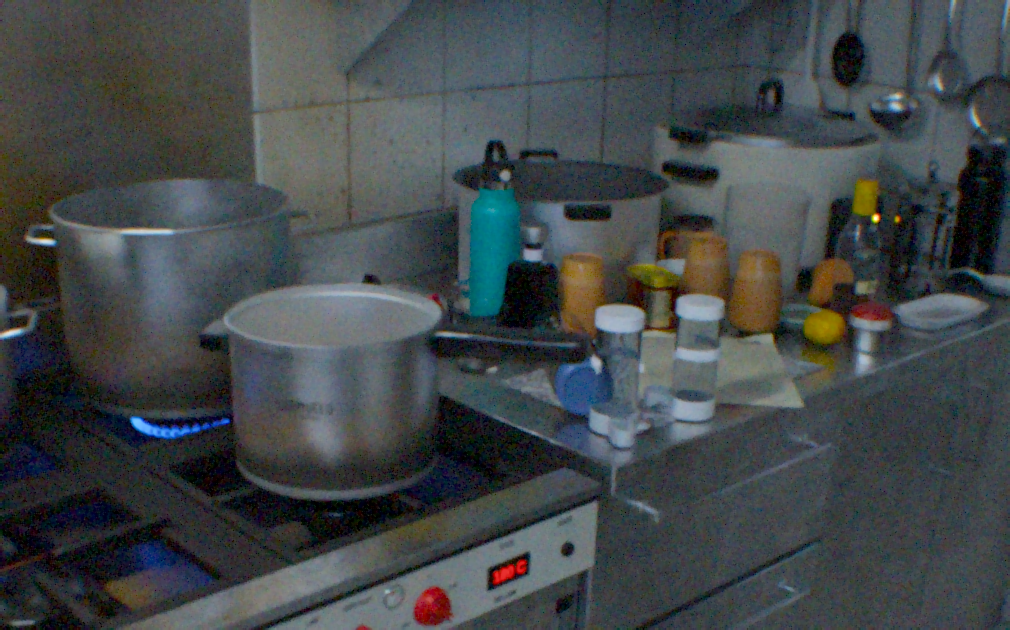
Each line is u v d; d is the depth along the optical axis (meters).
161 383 1.553
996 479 2.279
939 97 2.270
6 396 1.443
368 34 1.884
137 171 1.807
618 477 1.474
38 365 1.759
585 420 1.592
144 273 1.493
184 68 1.797
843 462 1.870
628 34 2.357
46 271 1.768
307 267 2.036
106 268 1.500
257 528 1.340
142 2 1.720
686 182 2.169
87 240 1.496
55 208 1.595
